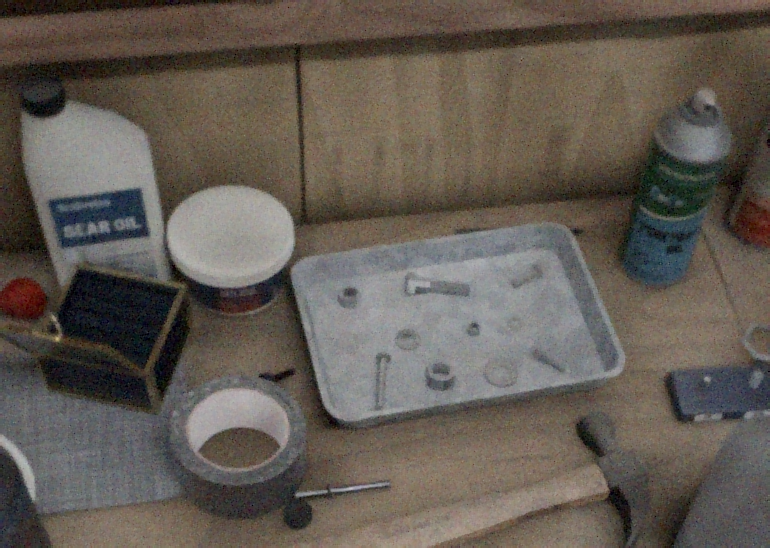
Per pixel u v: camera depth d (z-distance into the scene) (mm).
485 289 1081
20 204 1052
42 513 939
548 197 1161
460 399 983
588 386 1021
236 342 1040
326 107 1020
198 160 1045
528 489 950
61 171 919
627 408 1025
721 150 972
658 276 1085
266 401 952
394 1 907
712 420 1021
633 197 1157
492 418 1012
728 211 1154
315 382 1022
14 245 1091
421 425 1005
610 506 973
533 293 1082
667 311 1084
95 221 966
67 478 957
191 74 968
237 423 987
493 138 1084
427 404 979
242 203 1035
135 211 968
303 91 1002
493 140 1086
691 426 1019
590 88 1054
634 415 1022
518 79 1031
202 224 1020
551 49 1010
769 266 1120
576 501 955
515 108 1058
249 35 910
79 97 967
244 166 1060
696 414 1010
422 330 1053
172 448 918
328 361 1030
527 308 1072
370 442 993
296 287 1036
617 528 963
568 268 1087
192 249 1005
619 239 1127
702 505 874
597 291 1052
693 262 1117
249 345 1039
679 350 1061
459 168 1108
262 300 1042
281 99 1005
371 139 1059
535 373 1035
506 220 1132
